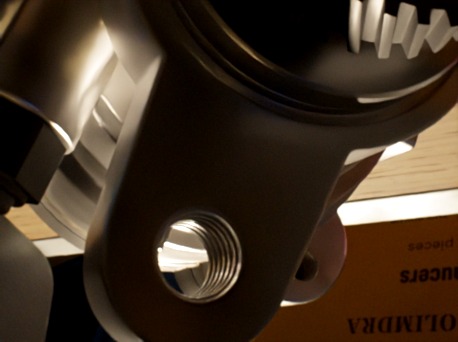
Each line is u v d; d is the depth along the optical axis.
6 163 0.098
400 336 0.989
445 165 0.234
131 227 0.087
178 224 0.097
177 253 0.139
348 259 1.115
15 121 0.100
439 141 0.227
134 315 0.084
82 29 0.107
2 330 0.106
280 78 0.094
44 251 0.345
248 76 0.097
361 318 1.038
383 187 0.250
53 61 0.103
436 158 0.233
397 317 1.010
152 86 0.093
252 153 0.095
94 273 0.088
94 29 0.108
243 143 0.095
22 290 0.114
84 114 0.108
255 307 0.089
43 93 0.101
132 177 0.089
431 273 1.027
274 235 0.092
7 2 0.102
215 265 0.097
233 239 0.091
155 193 0.089
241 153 0.094
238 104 0.096
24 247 0.118
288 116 0.100
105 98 0.117
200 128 0.093
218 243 0.096
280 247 0.092
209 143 0.093
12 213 0.326
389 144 0.102
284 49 0.094
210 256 0.099
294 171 0.096
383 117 0.105
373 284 1.064
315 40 0.096
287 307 1.117
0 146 0.098
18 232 0.118
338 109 0.101
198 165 0.092
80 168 0.129
